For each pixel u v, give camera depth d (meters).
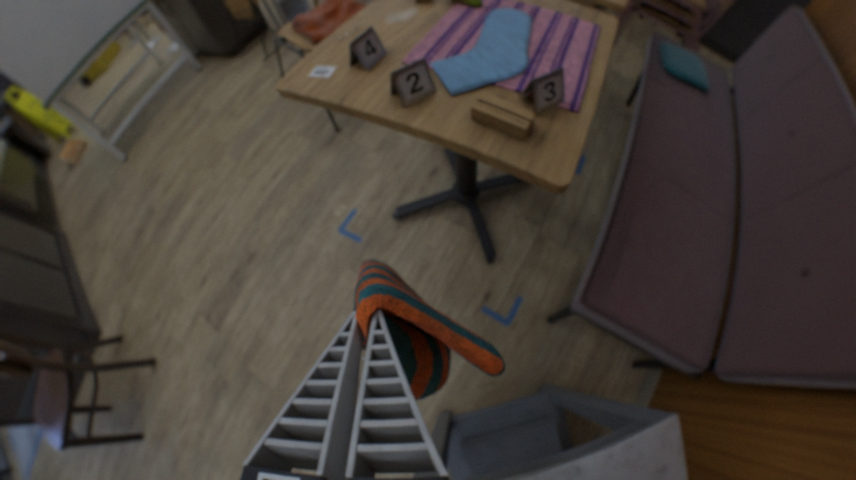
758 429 0.353
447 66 0.486
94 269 1.378
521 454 0.687
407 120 0.464
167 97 1.908
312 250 1.226
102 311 1.256
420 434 0.110
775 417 0.327
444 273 1.139
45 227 1.357
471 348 0.213
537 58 0.490
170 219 1.399
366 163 1.343
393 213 1.228
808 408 0.266
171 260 1.302
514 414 0.815
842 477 0.156
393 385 0.127
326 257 1.208
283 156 1.423
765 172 0.531
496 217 1.193
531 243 1.144
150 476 0.908
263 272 1.216
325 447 0.097
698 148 0.711
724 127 0.731
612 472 0.287
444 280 1.131
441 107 0.467
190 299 1.212
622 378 0.932
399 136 1.378
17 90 1.515
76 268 1.403
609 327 0.632
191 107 1.757
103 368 0.838
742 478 0.322
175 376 1.086
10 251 0.889
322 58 0.558
